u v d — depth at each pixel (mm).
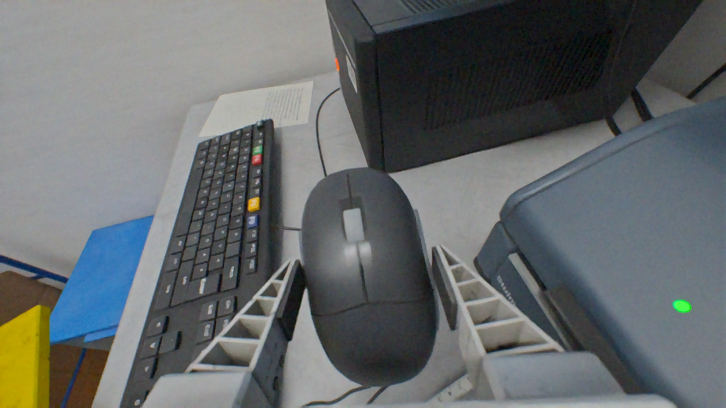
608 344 131
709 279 115
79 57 469
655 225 131
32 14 416
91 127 565
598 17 253
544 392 60
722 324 108
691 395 107
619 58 296
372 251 102
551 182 166
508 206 182
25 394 222
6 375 233
